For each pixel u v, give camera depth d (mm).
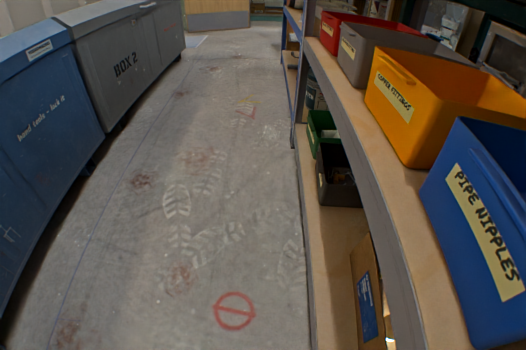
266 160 1078
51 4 1112
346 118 381
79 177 1003
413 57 347
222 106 1434
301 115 1049
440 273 182
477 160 143
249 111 1387
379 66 336
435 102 214
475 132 190
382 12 740
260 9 4356
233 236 803
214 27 3069
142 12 1260
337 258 613
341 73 522
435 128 233
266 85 1656
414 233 217
